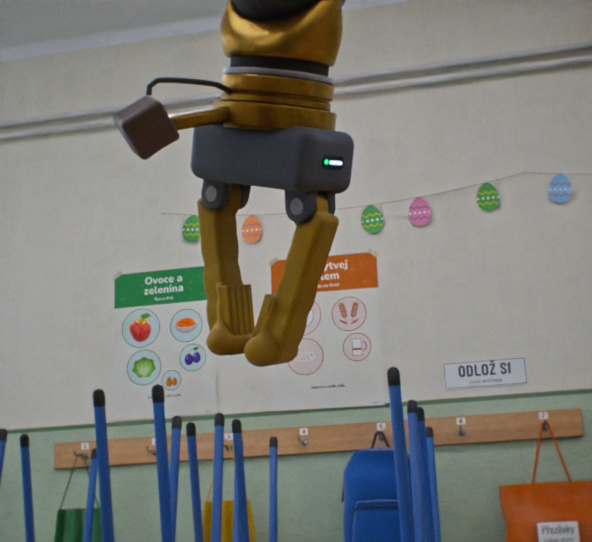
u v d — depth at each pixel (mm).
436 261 3752
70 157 4206
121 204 4097
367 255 3813
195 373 3837
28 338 4030
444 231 3775
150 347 3905
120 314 3968
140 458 3777
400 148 3900
